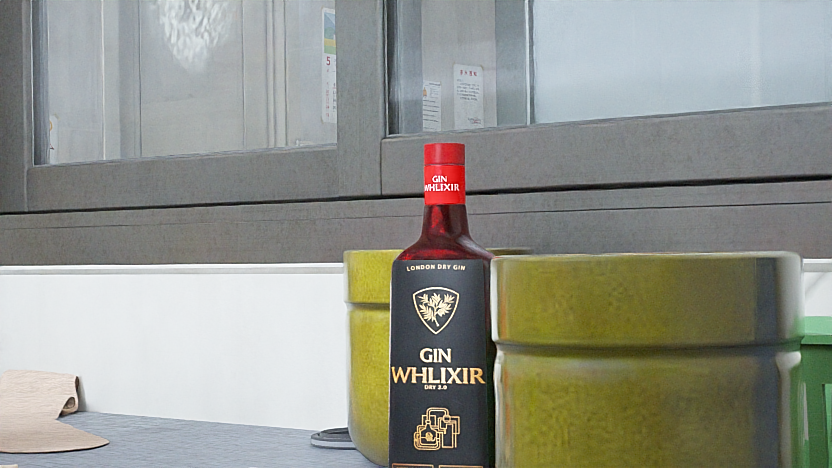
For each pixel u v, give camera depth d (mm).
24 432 1081
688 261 513
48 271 1273
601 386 517
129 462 935
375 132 1060
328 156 1127
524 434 539
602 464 517
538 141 976
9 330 1306
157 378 1190
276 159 1160
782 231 867
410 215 1035
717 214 892
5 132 1367
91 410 1240
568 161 962
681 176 913
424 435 740
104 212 1230
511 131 989
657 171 923
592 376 519
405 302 746
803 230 859
